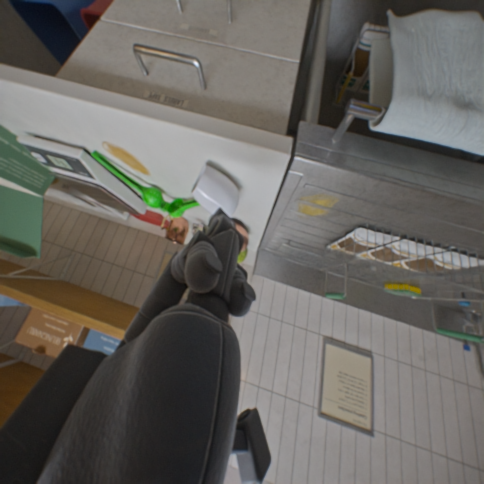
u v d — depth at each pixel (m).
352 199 0.301
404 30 0.239
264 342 0.729
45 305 0.522
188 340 0.056
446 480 0.610
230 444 0.051
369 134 0.799
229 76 0.294
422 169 0.243
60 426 0.051
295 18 0.344
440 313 0.747
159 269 0.800
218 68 0.300
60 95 0.252
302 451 0.629
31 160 0.455
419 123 0.199
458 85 0.212
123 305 0.721
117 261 0.821
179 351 0.053
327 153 0.250
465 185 0.236
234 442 0.088
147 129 0.260
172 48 0.314
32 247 0.515
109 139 0.316
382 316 0.748
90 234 0.859
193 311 0.067
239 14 0.346
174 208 0.483
